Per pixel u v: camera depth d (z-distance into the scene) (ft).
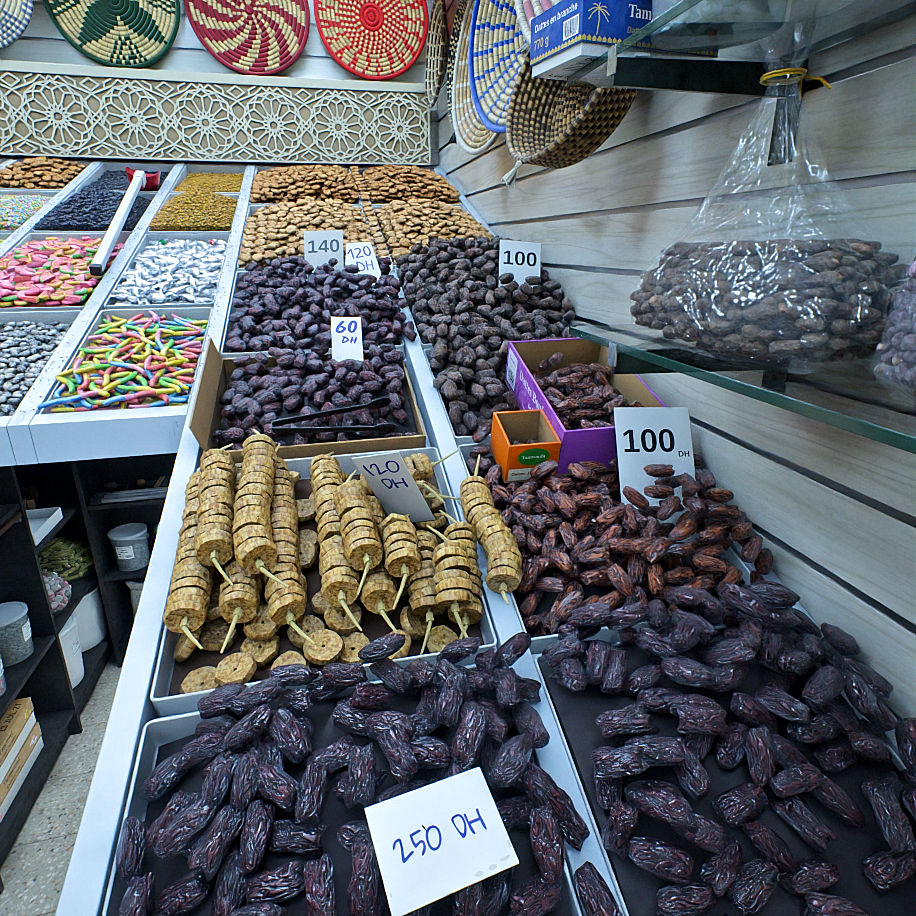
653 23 1.935
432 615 2.362
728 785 1.851
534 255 4.642
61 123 7.441
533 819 1.629
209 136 7.818
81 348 3.893
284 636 2.416
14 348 3.895
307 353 3.890
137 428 3.346
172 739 2.069
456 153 7.661
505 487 3.086
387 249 5.792
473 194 7.168
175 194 6.848
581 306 4.373
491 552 2.495
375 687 1.907
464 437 3.378
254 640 2.295
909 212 1.937
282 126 7.942
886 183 2.045
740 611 2.214
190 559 2.371
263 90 7.794
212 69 7.830
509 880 1.610
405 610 2.394
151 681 2.114
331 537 2.490
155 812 1.886
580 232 4.287
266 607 2.381
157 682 2.124
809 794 1.860
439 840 1.558
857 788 1.902
